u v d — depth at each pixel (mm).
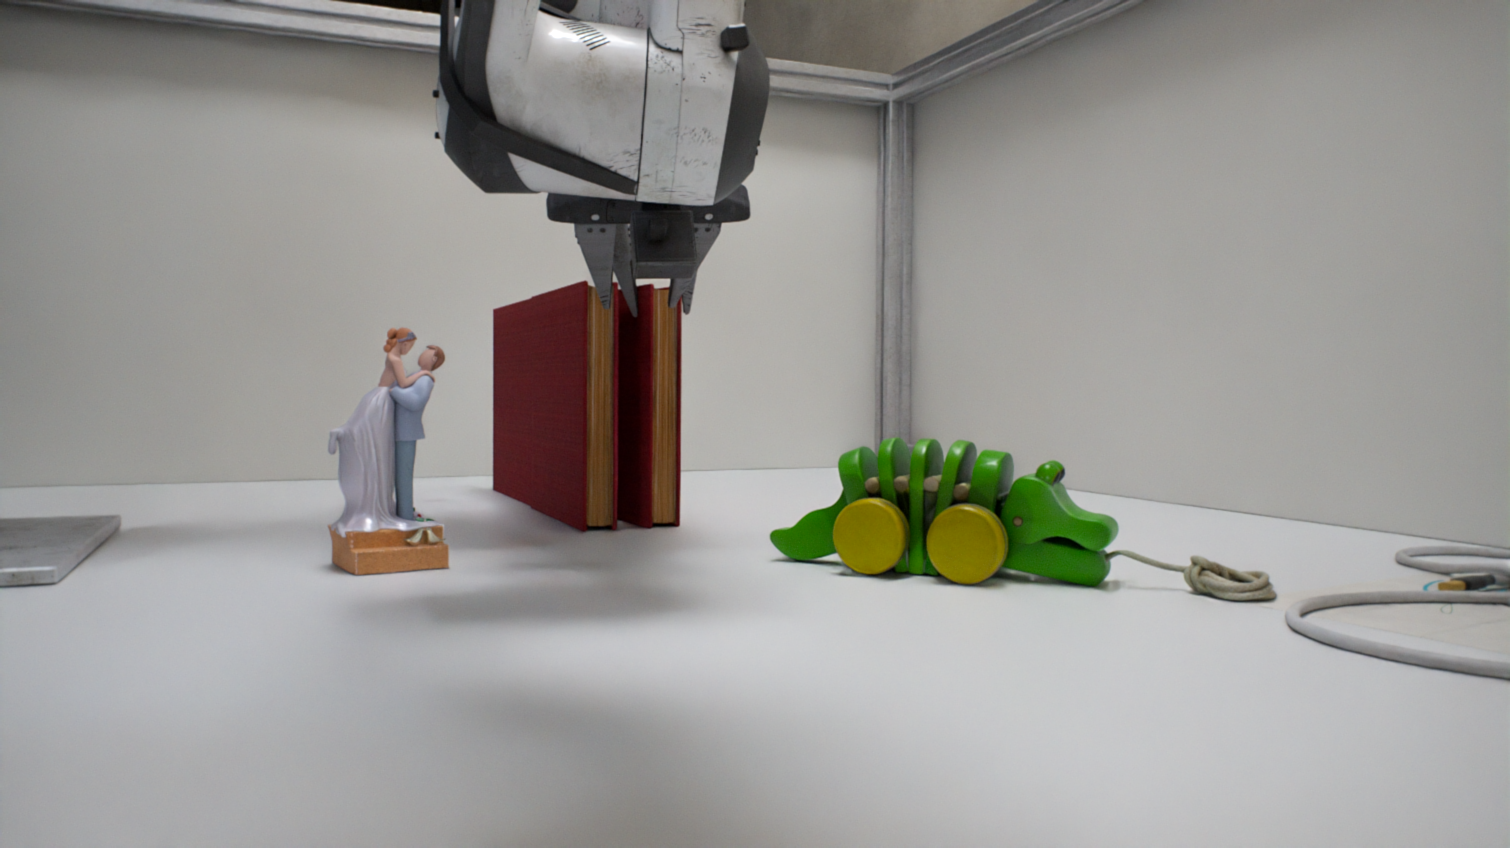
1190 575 666
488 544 850
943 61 1544
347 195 1409
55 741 378
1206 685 461
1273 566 772
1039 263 1401
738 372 1621
